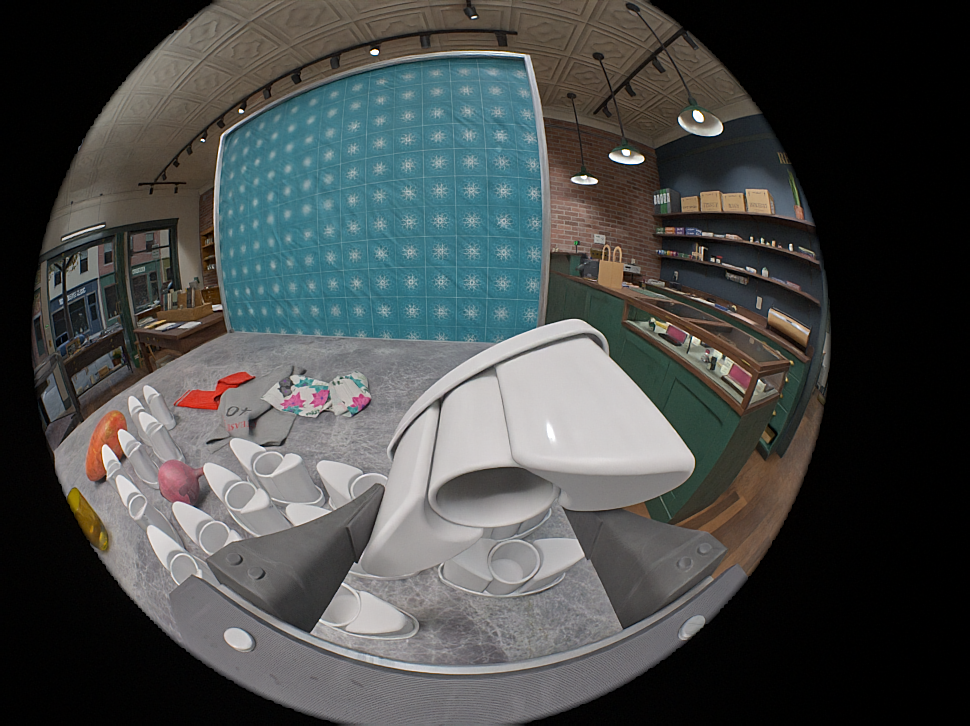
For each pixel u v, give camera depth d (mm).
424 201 652
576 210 2679
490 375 103
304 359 671
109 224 1178
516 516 75
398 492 77
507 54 400
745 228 797
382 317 794
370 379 567
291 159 648
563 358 82
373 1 489
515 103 491
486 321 743
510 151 558
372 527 76
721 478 414
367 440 374
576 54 907
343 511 68
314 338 842
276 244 768
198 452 277
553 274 2825
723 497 455
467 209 641
